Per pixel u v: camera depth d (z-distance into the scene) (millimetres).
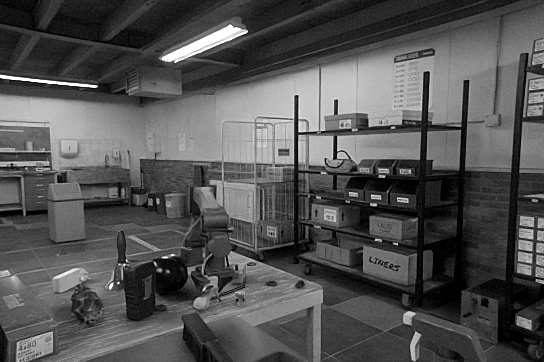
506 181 2907
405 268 2920
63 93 8030
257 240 4421
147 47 4883
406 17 3529
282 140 5157
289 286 1343
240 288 1318
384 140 3897
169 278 1225
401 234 2926
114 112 8654
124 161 8855
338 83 4324
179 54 4368
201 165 6552
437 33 3398
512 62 2965
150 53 4965
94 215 7261
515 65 2951
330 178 4308
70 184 5234
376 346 2363
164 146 8261
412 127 2707
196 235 1493
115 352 896
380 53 3870
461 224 3037
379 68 3891
